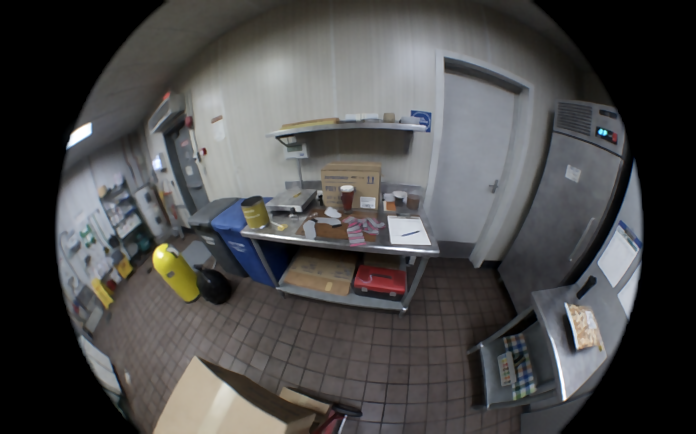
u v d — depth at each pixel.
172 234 2.527
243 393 0.222
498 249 1.448
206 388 0.183
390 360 0.997
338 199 1.133
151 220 1.970
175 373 0.588
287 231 0.950
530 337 0.641
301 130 0.928
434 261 1.830
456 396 0.644
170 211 2.192
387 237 0.870
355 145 1.204
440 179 1.359
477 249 1.627
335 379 0.893
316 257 1.654
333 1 0.450
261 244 1.271
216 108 1.097
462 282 1.526
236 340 1.071
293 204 1.097
